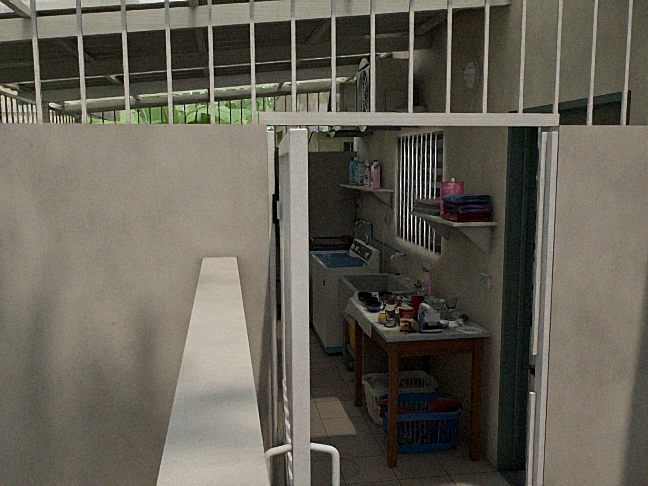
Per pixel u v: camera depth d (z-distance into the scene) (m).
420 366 4.788
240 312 1.194
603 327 2.128
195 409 0.727
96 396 1.890
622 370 2.161
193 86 5.577
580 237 2.070
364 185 6.226
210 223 1.875
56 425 1.882
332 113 1.929
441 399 3.920
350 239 6.790
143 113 33.119
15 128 1.756
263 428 1.986
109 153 1.804
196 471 0.581
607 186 2.061
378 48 4.499
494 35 3.492
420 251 4.916
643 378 2.178
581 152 2.031
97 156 1.800
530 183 3.374
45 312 1.834
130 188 1.826
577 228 2.064
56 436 1.887
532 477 2.204
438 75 4.406
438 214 3.963
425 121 1.978
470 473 3.566
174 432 0.666
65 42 3.571
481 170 3.715
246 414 0.712
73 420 1.888
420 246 4.926
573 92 2.724
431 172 4.630
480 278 3.707
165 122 8.380
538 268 2.102
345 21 3.983
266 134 1.866
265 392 1.971
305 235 1.003
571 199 2.047
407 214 5.232
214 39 4.186
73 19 2.966
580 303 2.102
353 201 7.230
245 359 0.910
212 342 0.997
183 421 0.694
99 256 1.837
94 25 2.984
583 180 2.045
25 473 1.887
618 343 2.145
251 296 1.924
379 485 3.440
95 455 1.913
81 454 1.906
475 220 3.517
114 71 4.241
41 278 1.820
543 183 2.064
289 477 1.321
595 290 2.105
